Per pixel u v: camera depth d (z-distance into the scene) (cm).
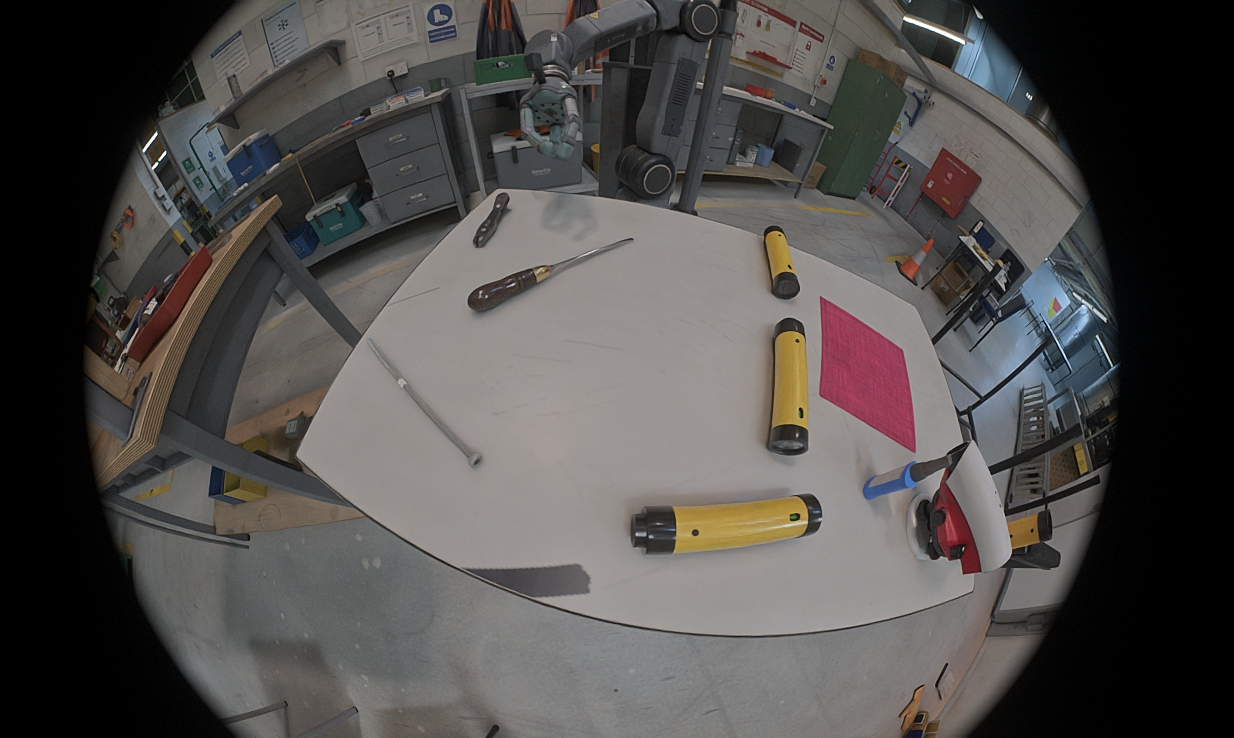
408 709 41.2
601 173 78.2
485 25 89.2
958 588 12.9
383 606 62.1
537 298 34.6
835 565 18.9
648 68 48.2
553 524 21.8
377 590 64.8
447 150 118.8
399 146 104.2
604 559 20.4
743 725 43.3
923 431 26.0
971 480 12.7
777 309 35.7
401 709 40.4
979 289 31.9
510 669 57.5
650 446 25.6
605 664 60.5
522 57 90.2
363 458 23.1
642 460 24.9
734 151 193.6
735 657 59.7
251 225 25.8
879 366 31.5
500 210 42.8
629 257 39.4
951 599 12.5
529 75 100.2
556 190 163.0
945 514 14.5
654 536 18.2
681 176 224.3
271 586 50.9
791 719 40.8
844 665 49.3
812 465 24.5
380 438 24.4
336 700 33.0
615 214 45.8
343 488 21.1
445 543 20.1
